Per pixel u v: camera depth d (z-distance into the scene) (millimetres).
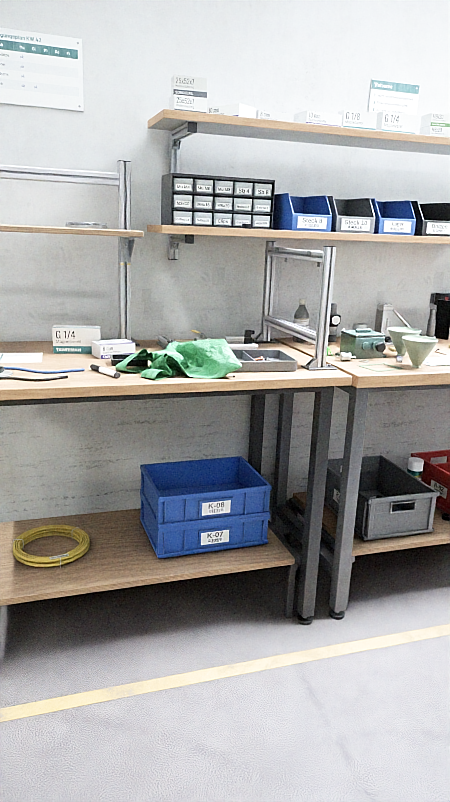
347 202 2407
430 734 1717
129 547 2151
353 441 2021
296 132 2079
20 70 1995
